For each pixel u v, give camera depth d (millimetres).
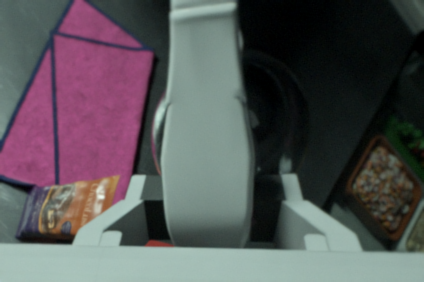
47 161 500
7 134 480
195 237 106
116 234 101
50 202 424
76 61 512
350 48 720
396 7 770
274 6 649
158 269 80
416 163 888
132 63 542
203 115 87
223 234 103
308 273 75
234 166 92
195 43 80
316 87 687
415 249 841
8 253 88
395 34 769
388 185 780
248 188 94
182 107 87
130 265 81
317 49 687
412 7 777
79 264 83
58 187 421
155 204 115
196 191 97
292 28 664
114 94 533
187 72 83
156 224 121
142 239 123
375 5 746
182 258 82
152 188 118
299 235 105
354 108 724
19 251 89
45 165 499
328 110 698
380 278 73
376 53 747
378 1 749
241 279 76
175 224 104
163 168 96
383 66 755
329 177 700
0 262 86
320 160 691
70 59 509
